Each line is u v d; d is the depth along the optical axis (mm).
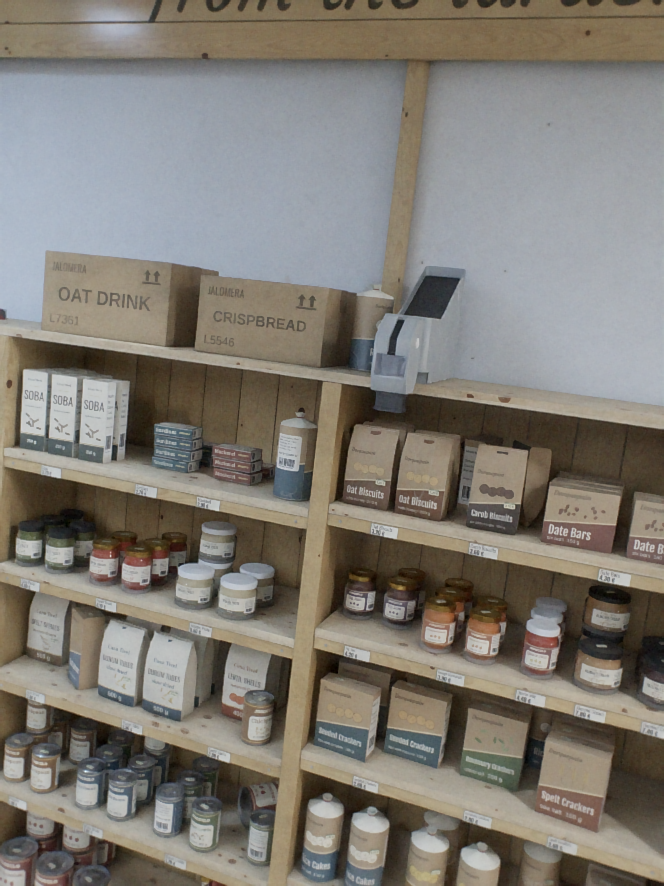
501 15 1926
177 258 2359
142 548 2128
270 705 2030
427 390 1757
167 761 2362
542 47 1903
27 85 2471
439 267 2012
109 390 2089
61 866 2336
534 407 1683
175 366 2346
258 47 2140
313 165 2189
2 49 2413
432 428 2106
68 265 2091
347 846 2154
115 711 2138
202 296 1977
